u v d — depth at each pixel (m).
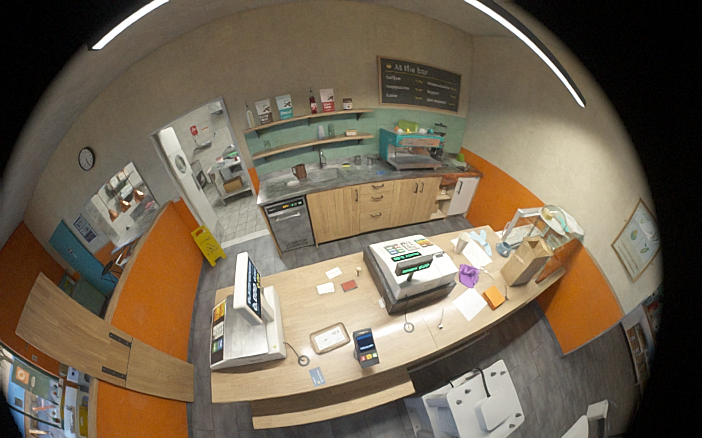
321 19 0.690
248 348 0.788
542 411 0.869
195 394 1.579
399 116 1.748
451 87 1.328
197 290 2.363
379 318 0.944
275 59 1.035
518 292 0.873
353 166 2.116
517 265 0.820
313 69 1.204
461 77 1.163
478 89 1.183
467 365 1.453
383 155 2.042
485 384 0.669
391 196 2.124
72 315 0.527
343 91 1.460
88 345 0.608
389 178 1.893
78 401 0.747
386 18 0.648
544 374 1.093
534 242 0.755
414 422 1.260
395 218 2.427
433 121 1.794
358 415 1.388
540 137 0.805
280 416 0.886
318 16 0.654
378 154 2.175
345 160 2.188
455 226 2.576
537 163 1.023
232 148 4.192
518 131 1.049
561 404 0.776
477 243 1.154
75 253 1.593
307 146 1.952
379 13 0.598
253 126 1.516
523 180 1.330
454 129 1.875
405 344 0.845
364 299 1.019
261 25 0.654
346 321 0.958
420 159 2.033
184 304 2.006
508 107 0.968
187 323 1.971
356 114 1.700
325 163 2.117
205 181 5.088
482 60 0.768
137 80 0.594
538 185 1.140
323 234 2.406
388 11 0.556
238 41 0.751
